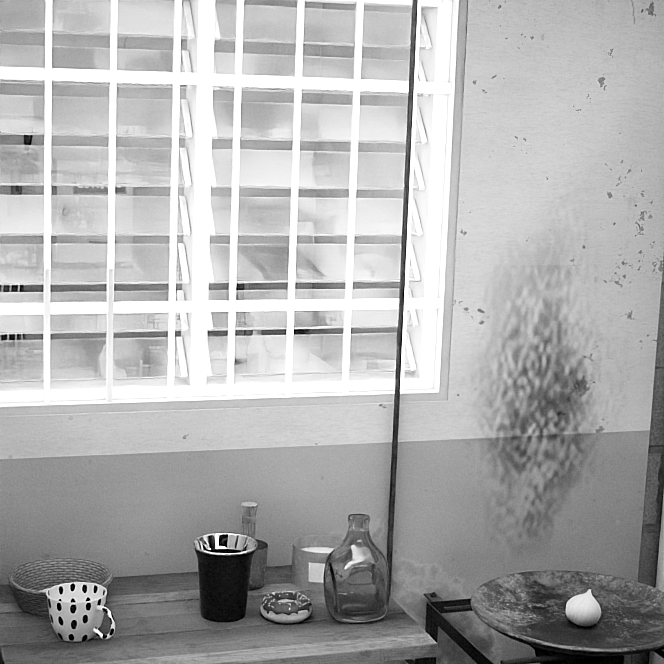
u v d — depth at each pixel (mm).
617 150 3279
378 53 4751
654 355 3405
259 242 5402
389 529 3249
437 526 3308
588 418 3380
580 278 3308
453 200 3181
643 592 3177
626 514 3461
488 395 3288
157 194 5250
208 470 3112
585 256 3302
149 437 3058
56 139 5102
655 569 3521
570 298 3309
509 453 3332
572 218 3274
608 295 3338
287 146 5368
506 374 3293
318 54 5342
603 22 3211
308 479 3188
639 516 3473
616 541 3466
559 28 3181
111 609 2892
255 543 2877
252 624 2843
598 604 2994
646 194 3322
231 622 2849
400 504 3269
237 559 2815
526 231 3244
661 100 3291
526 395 3319
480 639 3398
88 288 5233
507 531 3368
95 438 3022
